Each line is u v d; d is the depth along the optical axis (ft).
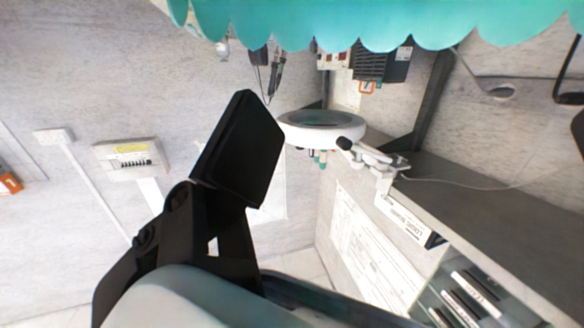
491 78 1.361
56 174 3.483
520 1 0.343
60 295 4.803
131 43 2.916
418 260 2.403
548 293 0.752
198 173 0.174
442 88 1.717
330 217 5.037
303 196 5.533
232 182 0.200
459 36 0.433
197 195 0.182
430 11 0.449
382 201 1.925
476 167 1.644
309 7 0.470
